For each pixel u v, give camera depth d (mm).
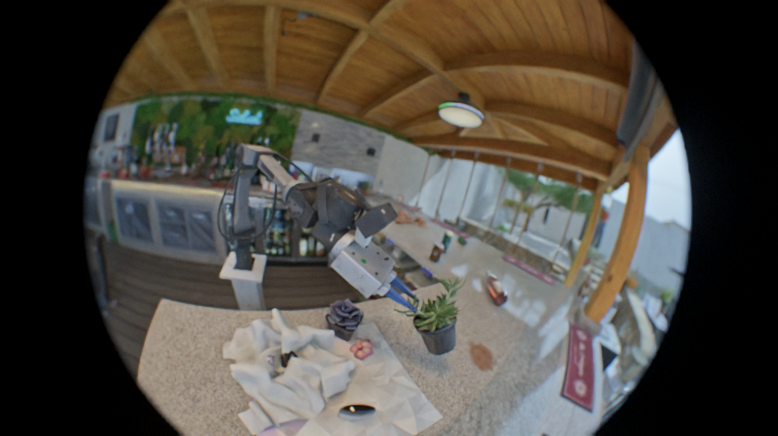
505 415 139
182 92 846
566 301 668
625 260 258
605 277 376
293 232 1782
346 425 145
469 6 415
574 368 177
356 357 325
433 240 1435
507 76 954
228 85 1347
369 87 1925
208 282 1036
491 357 356
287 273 1770
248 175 410
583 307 484
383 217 242
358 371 292
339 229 289
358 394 229
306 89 1982
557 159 1163
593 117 560
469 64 953
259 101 1632
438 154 3775
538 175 1401
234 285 433
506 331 474
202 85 1123
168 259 846
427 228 1778
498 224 4012
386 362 334
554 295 755
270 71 1243
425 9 571
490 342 424
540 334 425
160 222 758
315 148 2340
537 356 314
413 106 2295
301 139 2193
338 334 367
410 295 298
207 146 1398
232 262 460
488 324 520
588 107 530
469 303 654
